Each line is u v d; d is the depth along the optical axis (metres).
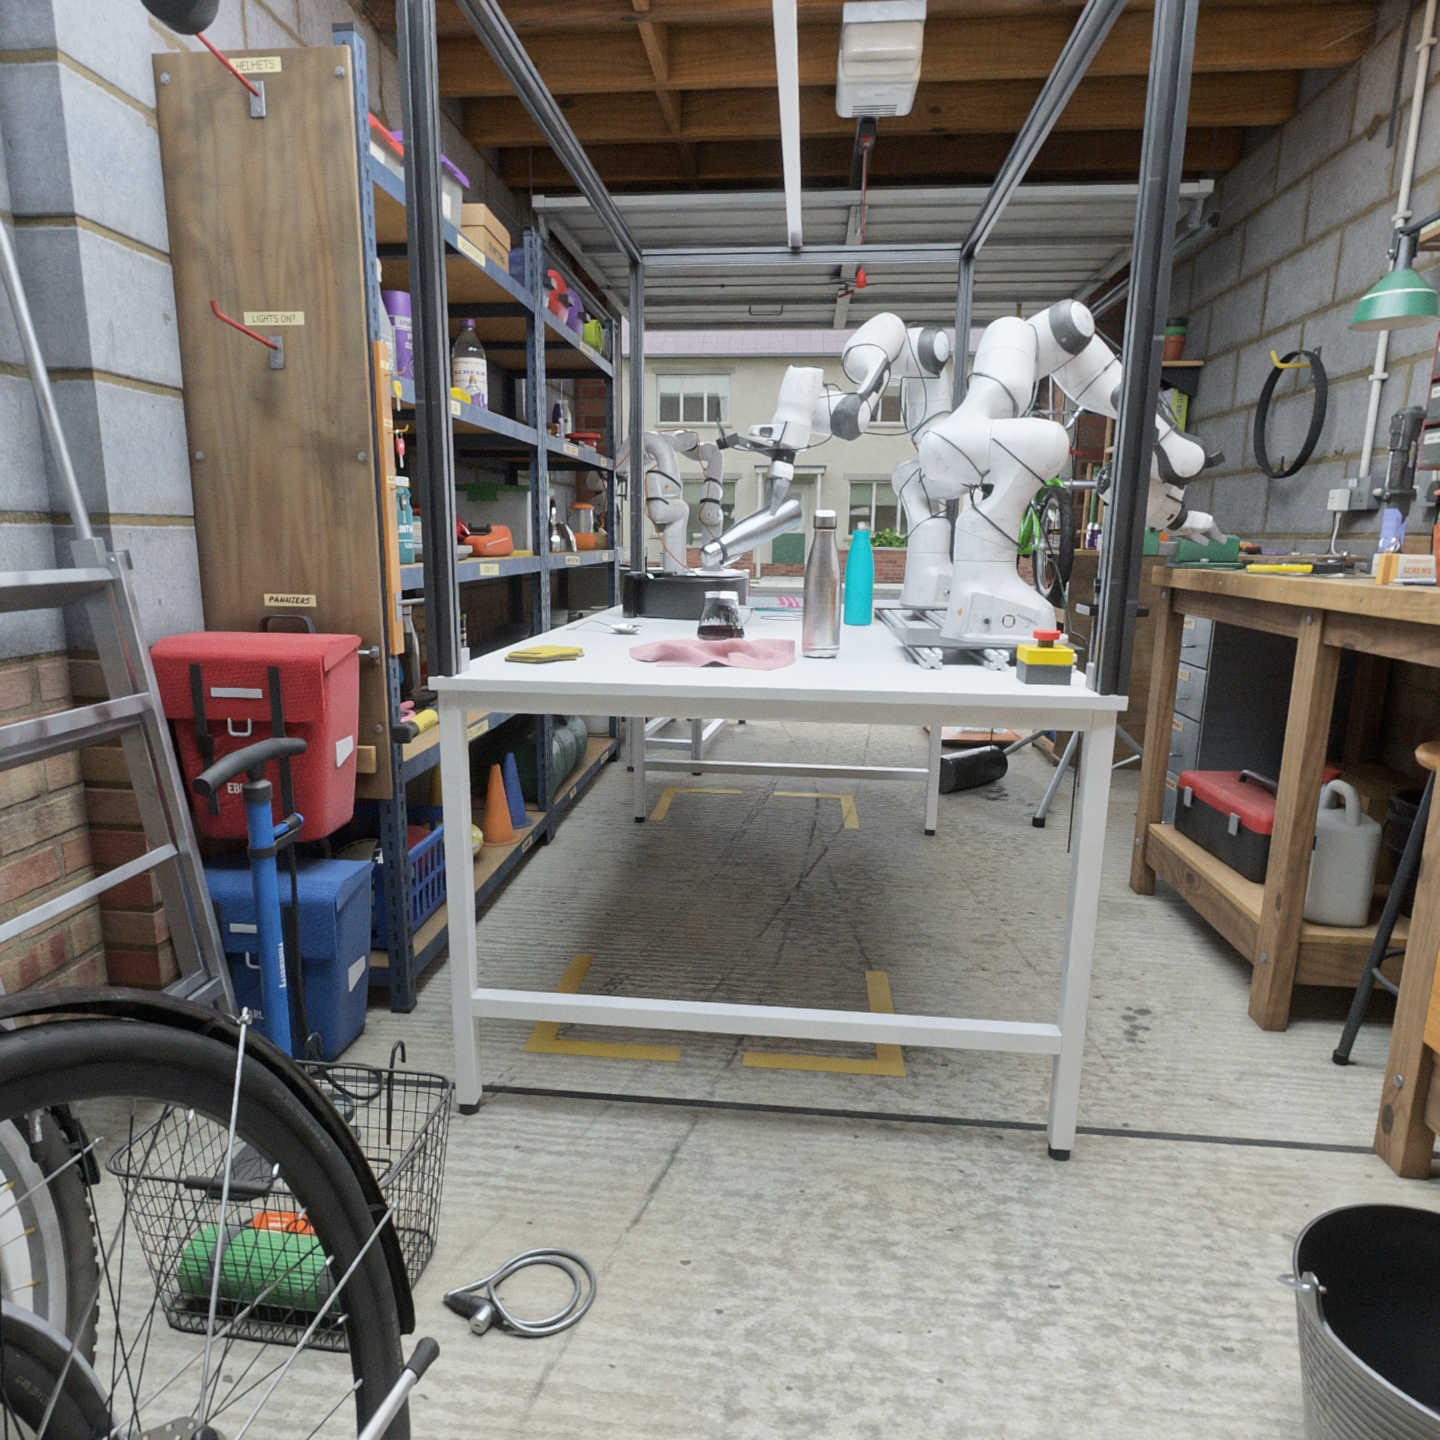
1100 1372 1.112
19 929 1.255
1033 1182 1.438
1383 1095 1.500
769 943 2.267
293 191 1.609
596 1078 1.698
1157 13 1.185
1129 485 1.272
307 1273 1.152
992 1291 1.230
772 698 1.381
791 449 2.056
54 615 1.547
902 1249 1.300
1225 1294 1.229
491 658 1.644
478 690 1.426
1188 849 2.349
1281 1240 1.325
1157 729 2.507
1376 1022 1.929
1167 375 3.740
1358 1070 1.753
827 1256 1.286
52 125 1.409
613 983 2.057
